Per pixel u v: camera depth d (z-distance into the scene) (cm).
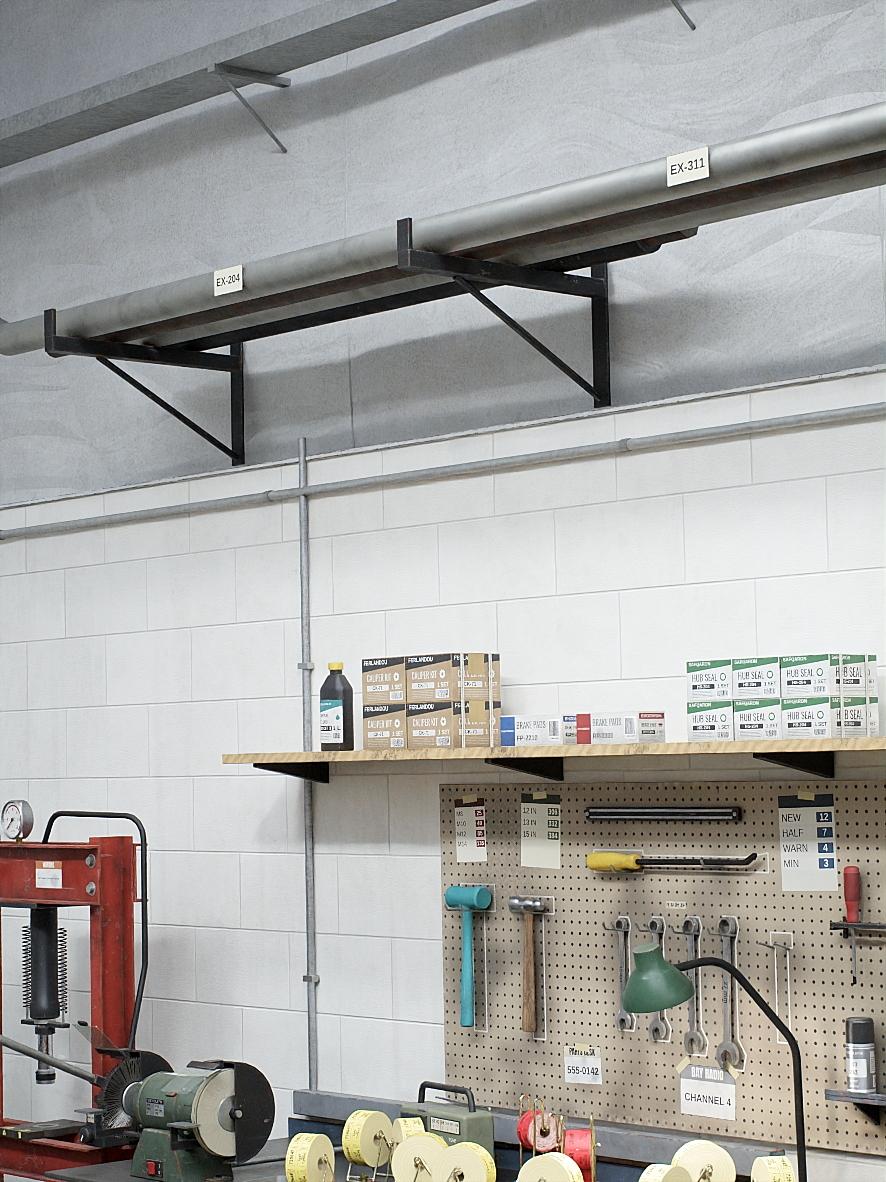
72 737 750.3
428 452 638.7
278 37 671.7
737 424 560.8
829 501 544.3
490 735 603.2
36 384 796.5
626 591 587.3
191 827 706.5
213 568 702.4
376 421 676.7
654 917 575.3
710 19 592.1
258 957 683.1
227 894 693.7
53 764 757.1
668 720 576.6
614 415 591.7
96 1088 657.7
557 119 627.1
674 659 575.8
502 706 616.5
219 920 696.0
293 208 703.6
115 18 773.4
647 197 527.2
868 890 531.2
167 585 717.9
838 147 489.7
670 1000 514.8
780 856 548.8
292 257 610.2
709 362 591.4
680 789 570.6
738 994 556.4
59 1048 750.7
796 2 574.0
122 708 732.1
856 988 532.8
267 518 685.5
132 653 729.3
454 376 654.0
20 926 767.6
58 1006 684.3
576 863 593.8
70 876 667.8
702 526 570.7
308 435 698.2
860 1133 531.0
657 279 603.0
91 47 782.9
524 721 582.9
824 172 508.5
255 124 717.0
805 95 571.4
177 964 709.4
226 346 724.5
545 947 600.5
